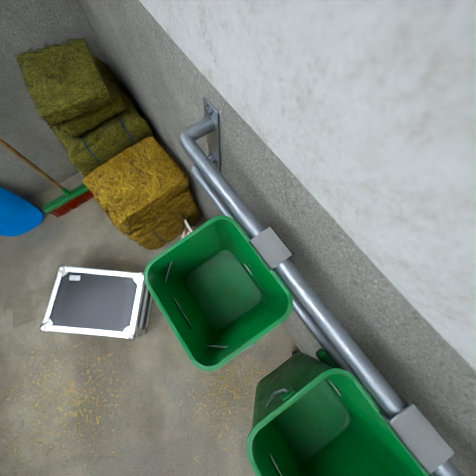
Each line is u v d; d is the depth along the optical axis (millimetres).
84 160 1039
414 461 347
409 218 235
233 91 374
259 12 247
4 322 1442
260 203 560
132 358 1374
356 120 222
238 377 1340
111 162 1043
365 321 447
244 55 303
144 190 1002
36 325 1434
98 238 1593
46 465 1240
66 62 935
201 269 655
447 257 226
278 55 257
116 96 984
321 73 225
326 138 266
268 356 1370
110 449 1252
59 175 1664
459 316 257
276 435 513
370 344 489
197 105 538
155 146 1077
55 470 1234
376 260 315
